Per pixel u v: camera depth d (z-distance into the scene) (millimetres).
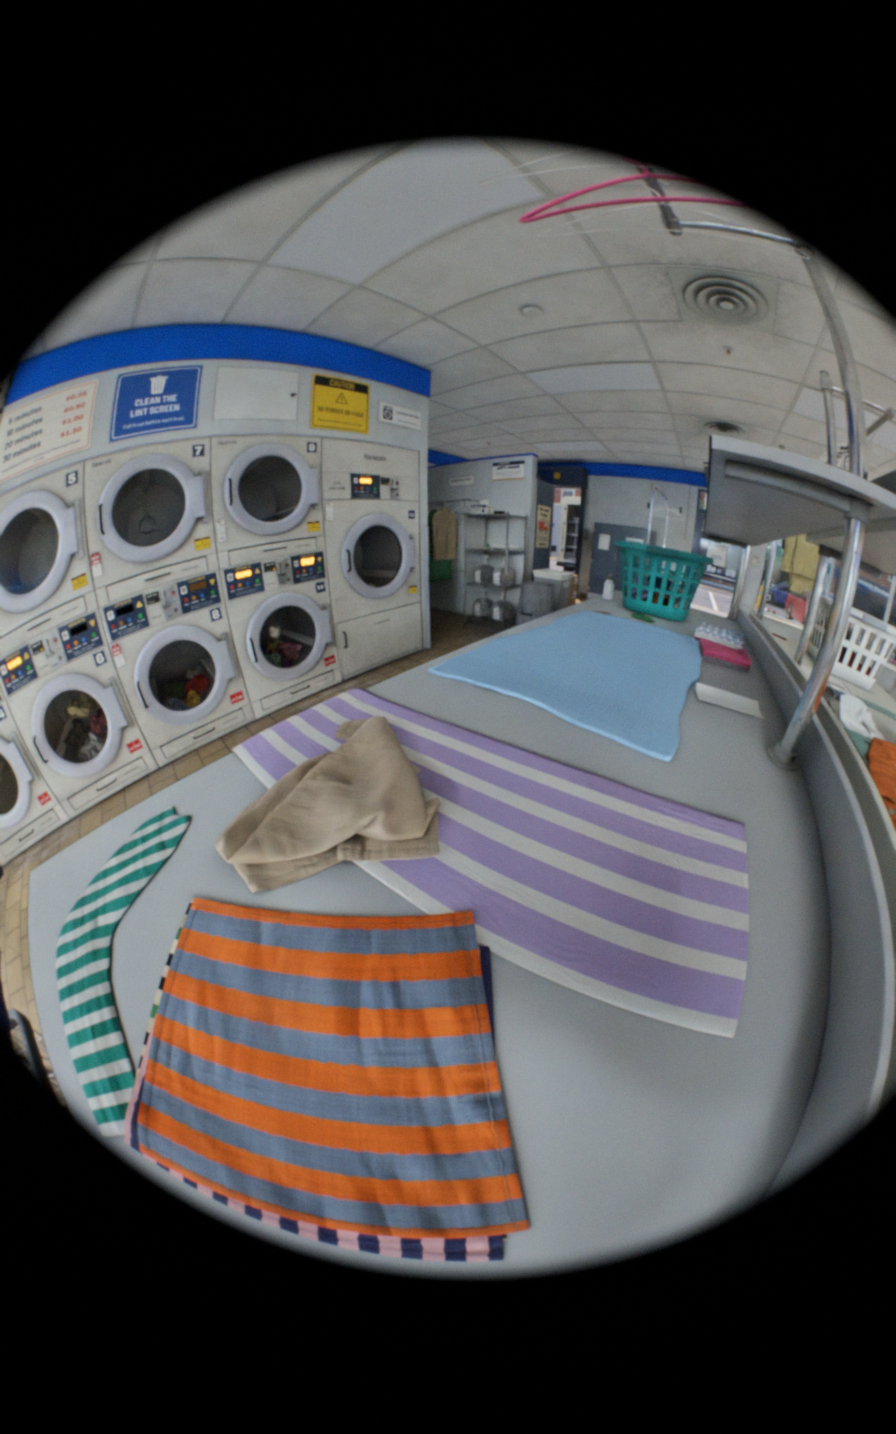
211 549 1468
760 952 164
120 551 985
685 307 669
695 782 363
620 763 402
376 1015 154
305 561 2028
